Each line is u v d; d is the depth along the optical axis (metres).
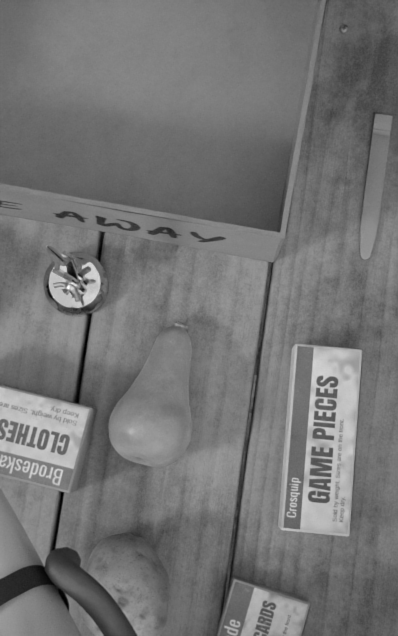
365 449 1.001
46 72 1.036
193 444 1.003
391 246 1.020
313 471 0.959
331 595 0.988
